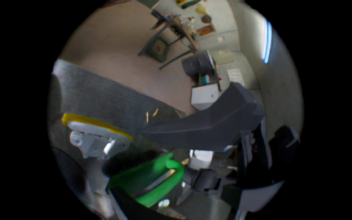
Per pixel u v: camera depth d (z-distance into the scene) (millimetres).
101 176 51
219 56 2005
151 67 1119
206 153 833
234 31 972
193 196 304
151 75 1131
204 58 1459
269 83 649
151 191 57
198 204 216
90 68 377
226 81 2051
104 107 80
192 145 52
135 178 76
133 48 796
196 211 156
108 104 85
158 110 167
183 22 415
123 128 104
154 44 1034
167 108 189
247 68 1489
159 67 1261
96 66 437
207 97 1820
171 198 180
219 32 1328
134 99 122
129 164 100
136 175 79
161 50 1203
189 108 2114
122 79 761
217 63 2304
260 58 652
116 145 81
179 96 1744
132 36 710
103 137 57
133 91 120
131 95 117
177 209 175
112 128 66
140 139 128
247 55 1282
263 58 497
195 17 1015
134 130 120
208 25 1181
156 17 961
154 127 51
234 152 996
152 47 986
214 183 112
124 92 106
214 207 156
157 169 112
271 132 655
